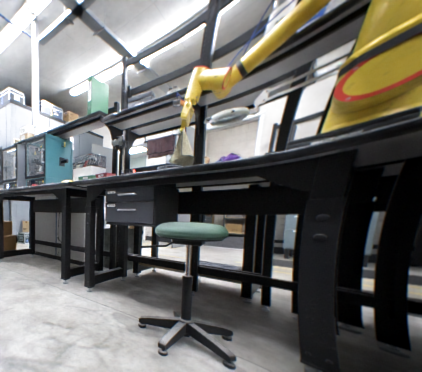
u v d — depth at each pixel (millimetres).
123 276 2370
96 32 3470
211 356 1154
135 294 2004
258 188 1618
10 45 4154
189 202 1925
